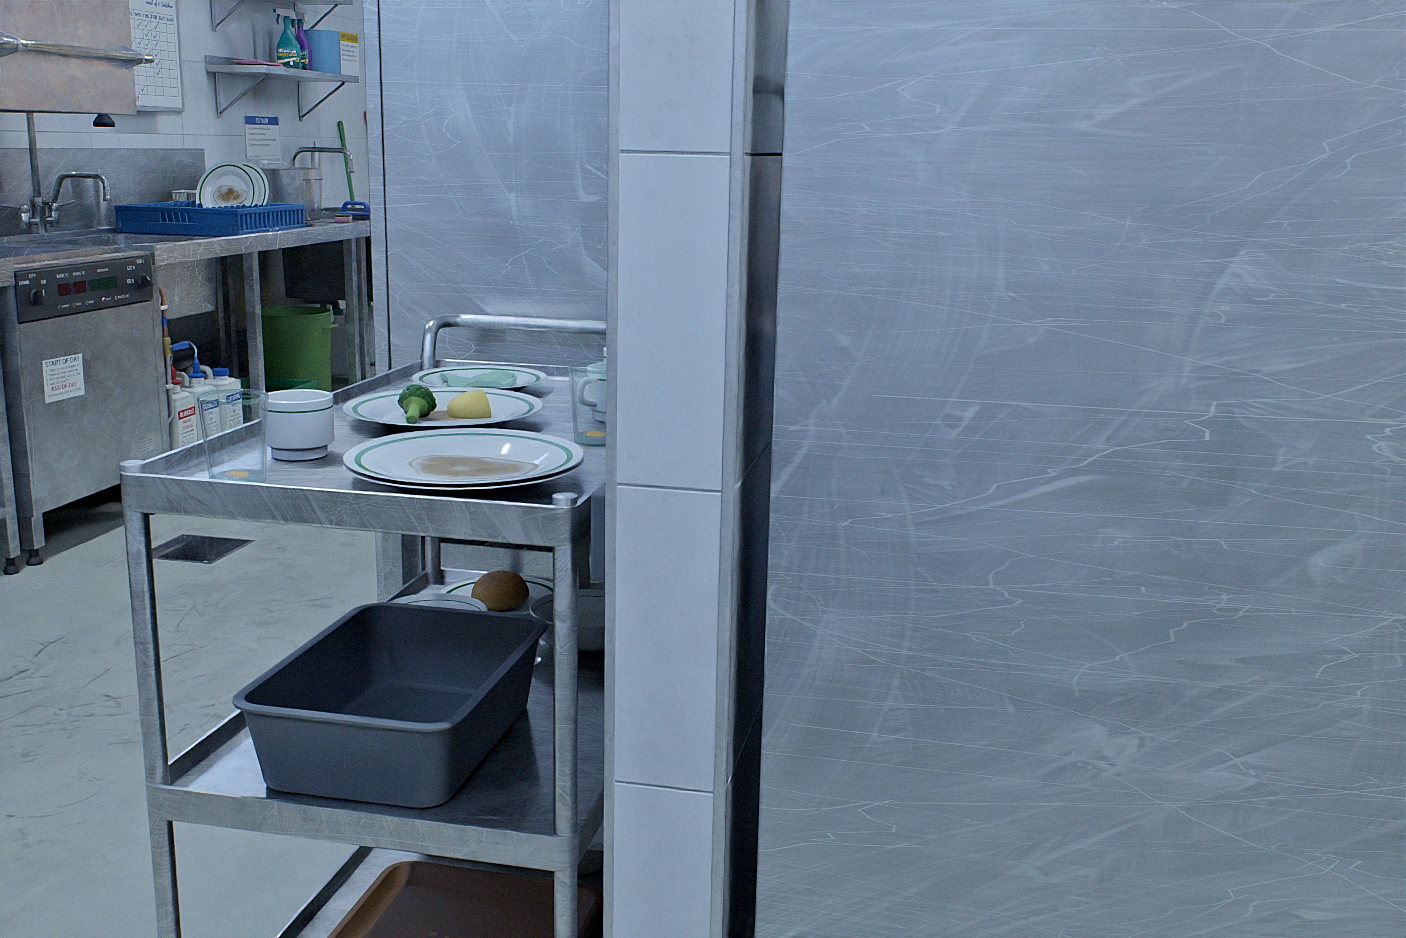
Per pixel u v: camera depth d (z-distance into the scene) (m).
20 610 3.461
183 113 5.580
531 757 1.588
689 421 1.216
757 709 1.484
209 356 5.894
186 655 3.188
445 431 1.578
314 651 1.630
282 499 1.341
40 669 3.085
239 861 2.291
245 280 4.870
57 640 3.263
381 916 1.853
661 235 1.183
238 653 3.208
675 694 1.280
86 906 2.147
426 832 1.394
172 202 5.238
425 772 1.436
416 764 1.432
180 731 2.786
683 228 1.177
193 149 5.629
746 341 1.246
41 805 2.466
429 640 1.763
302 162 6.580
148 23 5.287
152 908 2.146
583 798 1.491
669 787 1.305
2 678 3.030
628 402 1.224
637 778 1.308
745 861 1.475
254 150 6.134
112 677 3.050
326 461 1.535
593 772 1.553
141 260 4.142
